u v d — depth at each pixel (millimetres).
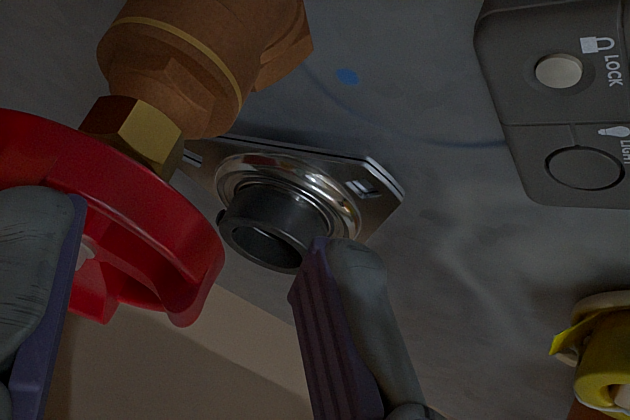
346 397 95
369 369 98
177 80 154
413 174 259
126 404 424
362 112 238
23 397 80
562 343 282
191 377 444
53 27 267
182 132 160
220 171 280
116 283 166
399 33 201
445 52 200
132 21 154
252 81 169
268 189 271
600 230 246
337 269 112
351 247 117
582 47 161
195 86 157
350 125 247
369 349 100
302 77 234
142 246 142
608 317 273
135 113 149
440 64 205
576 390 278
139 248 142
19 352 82
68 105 317
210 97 160
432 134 234
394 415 92
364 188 266
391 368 99
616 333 263
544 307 309
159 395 433
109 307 167
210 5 157
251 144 263
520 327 336
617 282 270
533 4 164
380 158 258
